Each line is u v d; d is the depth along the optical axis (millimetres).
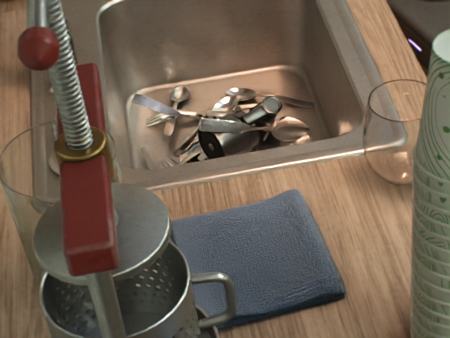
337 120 1444
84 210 654
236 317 1050
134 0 1555
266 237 1124
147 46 1602
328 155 1226
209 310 1041
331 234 1132
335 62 1413
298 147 1245
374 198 1168
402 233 1122
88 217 649
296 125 1514
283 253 1103
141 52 1607
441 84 799
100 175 679
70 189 671
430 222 885
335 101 1442
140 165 1505
